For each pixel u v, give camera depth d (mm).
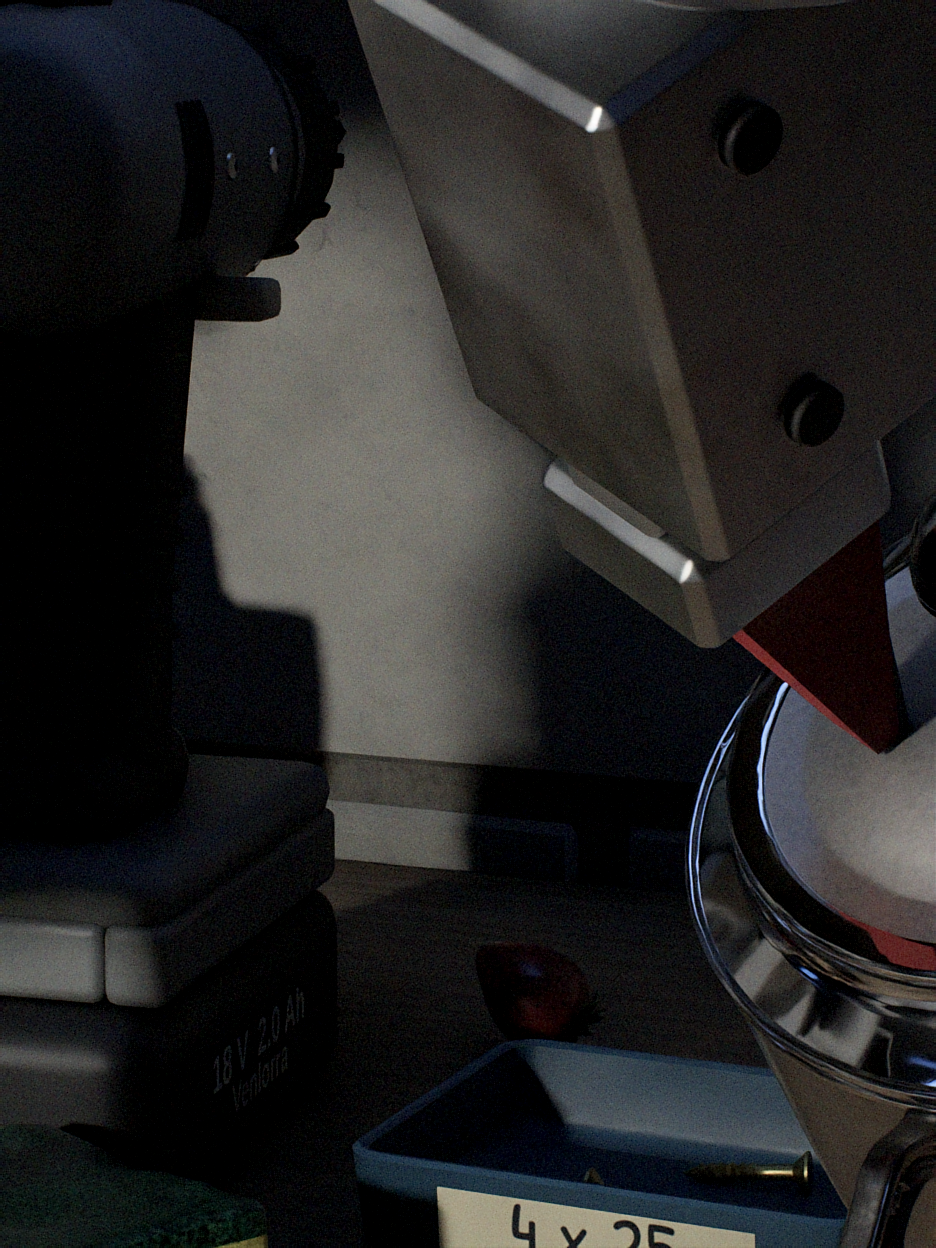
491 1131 703
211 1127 683
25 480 681
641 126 291
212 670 968
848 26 301
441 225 327
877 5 302
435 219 327
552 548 927
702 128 295
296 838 729
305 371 944
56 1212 603
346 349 939
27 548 684
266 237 720
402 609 945
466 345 340
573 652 929
